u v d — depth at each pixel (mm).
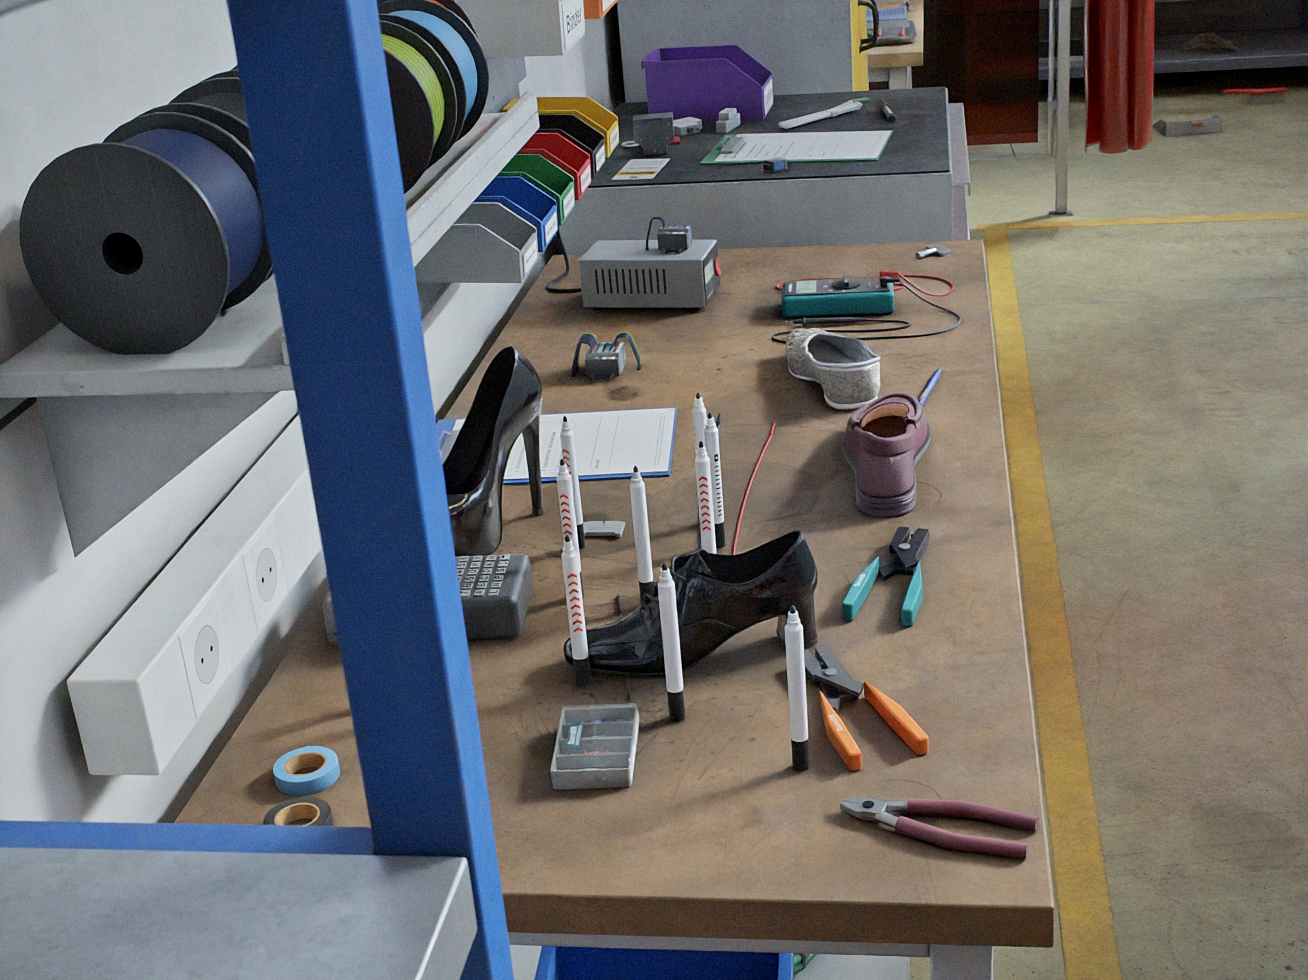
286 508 1677
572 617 1637
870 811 1426
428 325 2309
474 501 1914
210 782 1569
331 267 566
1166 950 2596
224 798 1543
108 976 607
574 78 3441
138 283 1255
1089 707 3228
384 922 623
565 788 1510
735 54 3567
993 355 2415
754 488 2067
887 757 1518
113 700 1372
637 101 3805
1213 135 7137
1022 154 6185
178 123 1304
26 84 1355
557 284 2890
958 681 1625
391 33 1662
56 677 1388
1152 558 3754
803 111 3506
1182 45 7992
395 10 1785
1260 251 5668
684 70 3455
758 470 2115
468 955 678
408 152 1606
